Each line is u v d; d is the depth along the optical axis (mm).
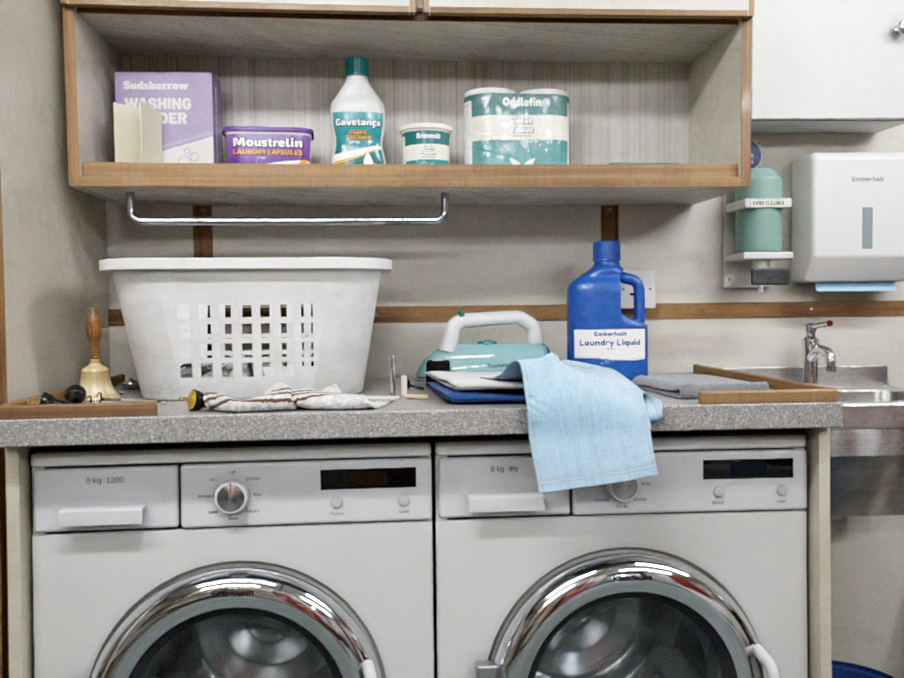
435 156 1808
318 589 1387
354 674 1367
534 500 1400
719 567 1460
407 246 1979
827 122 1926
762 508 1460
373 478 1403
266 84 1930
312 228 1960
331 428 1330
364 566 1411
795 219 2016
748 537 1463
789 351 2061
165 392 1525
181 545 1386
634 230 2021
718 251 2039
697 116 1954
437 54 1910
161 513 1378
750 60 1718
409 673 1422
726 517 1459
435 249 1985
